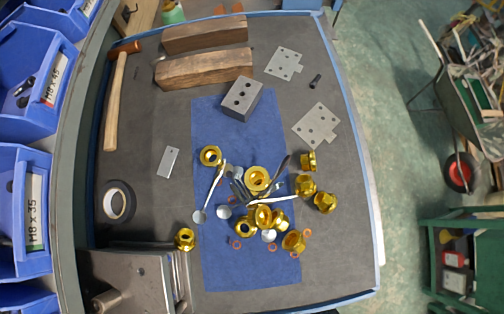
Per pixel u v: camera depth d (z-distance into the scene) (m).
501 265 0.551
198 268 0.306
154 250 0.275
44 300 0.082
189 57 0.337
